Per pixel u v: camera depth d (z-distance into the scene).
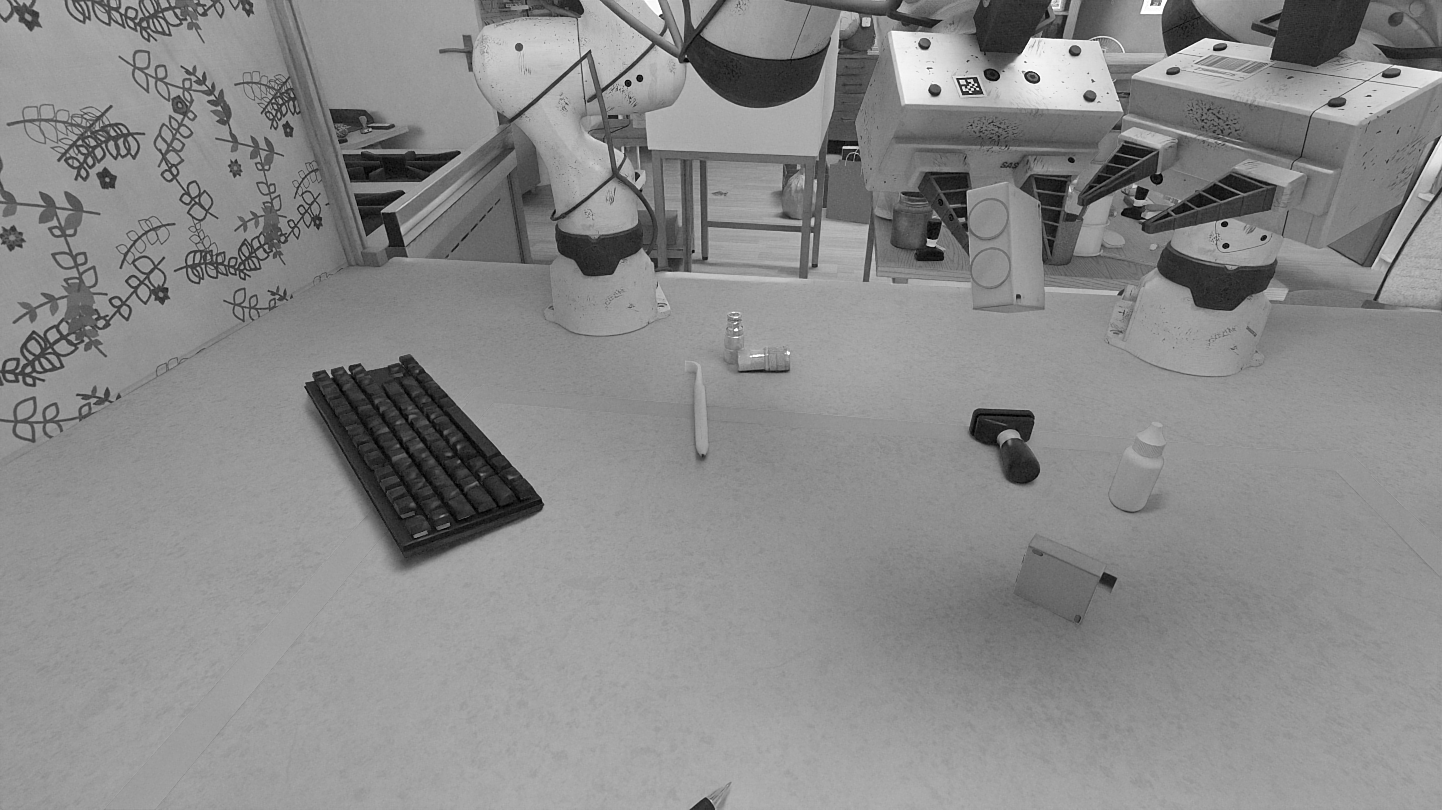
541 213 4.394
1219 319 0.829
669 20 0.490
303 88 1.042
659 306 1.026
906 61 0.331
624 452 0.720
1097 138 0.347
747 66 0.444
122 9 0.783
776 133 2.463
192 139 0.881
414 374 0.809
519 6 4.899
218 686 0.482
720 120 2.475
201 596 0.553
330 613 0.538
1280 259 3.671
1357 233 3.613
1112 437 0.743
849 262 3.634
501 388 0.832
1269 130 0.310
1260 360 0.877
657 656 0.504
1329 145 0.290
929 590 0.558
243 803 0.414
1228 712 0.465
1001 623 0.529
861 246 3.851
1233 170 0.317
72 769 0.432
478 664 0.498
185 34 0.861
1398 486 0.672
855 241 3.924
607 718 0.461
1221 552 0.595
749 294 1.080
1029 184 0.345
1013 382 0.845
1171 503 0.650
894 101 0.331
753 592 0.556
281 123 1.021
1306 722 0.459
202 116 0.892
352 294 1.081
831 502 0.652
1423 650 0.508
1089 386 0.837
